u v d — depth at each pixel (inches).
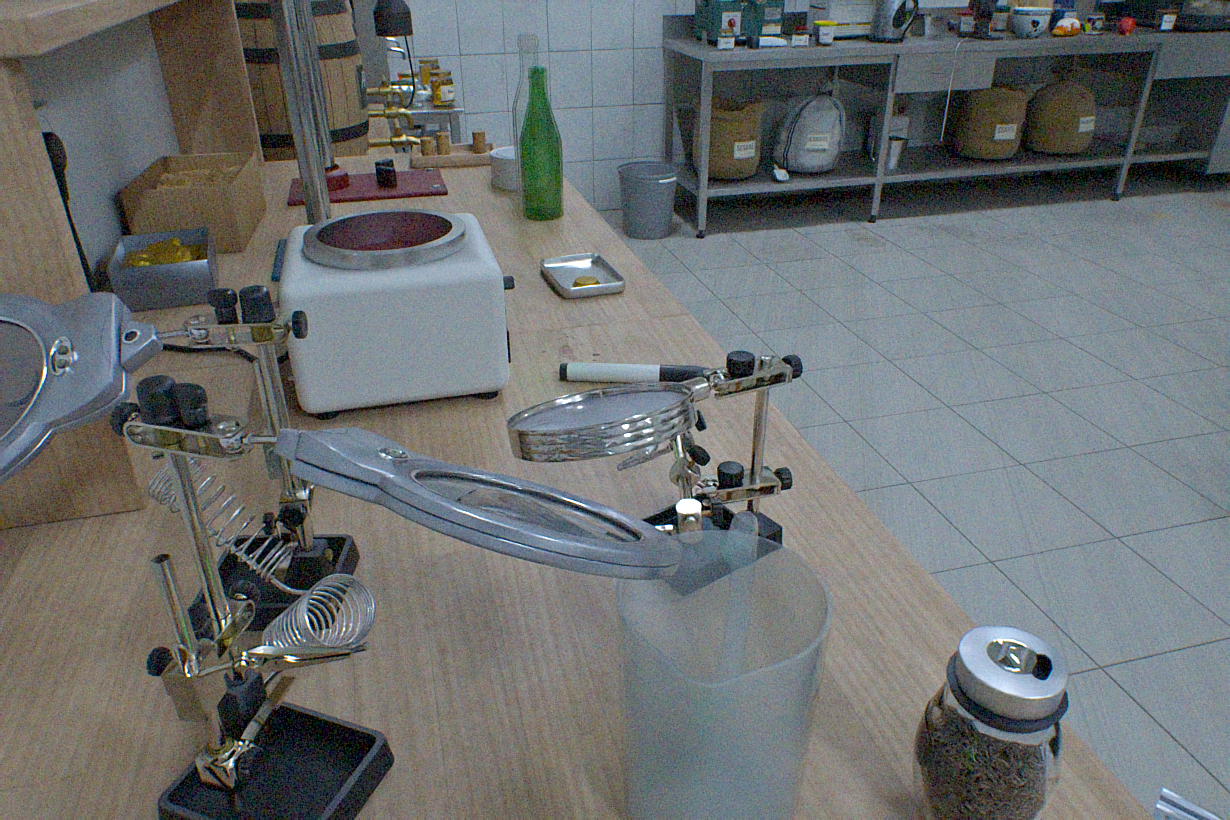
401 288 27.35
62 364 16.78
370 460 12.68
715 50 146.28
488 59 157.62
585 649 19.71
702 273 143.26
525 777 16.73
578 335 35.11
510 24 155.91
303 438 12.40
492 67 158.41
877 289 136.28
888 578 21.80
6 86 19.27
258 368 19.32
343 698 18.50
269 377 17.86
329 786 16.37
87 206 39.11
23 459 16.12
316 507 24.69
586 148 169.47
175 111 58.41
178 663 13.69
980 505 84.92
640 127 170.30
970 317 126.17
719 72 169.36
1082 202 178.84
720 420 28.91
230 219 43.86
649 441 17.15
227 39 57.29
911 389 106.54
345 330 27.49
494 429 28.50
